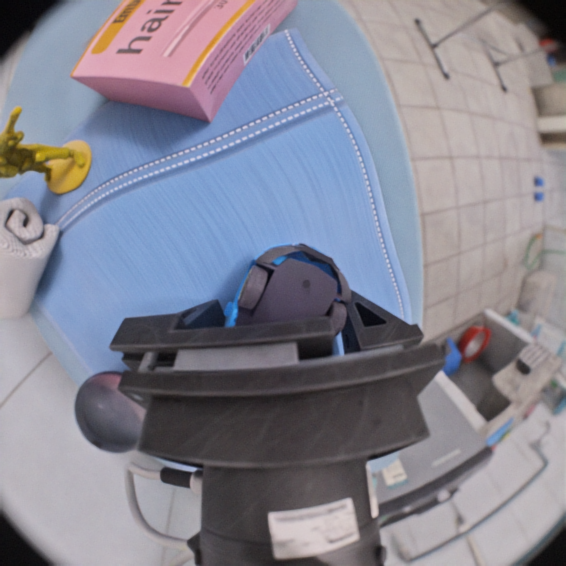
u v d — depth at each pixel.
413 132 0.796
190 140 0.092
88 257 0.106
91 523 0.069
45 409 0.106
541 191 0.943
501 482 0.487
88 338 0.127
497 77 0.579
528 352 0.710
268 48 0.073
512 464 0.531
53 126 0.065
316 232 0.118
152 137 0.087
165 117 0.083
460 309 1.242
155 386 0.051
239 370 0.058
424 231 1.000
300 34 0.069
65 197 0.087
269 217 0.113
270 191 0.107
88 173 0.086
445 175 0.888
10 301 0.065
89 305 0.118
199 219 0.109
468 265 1.114
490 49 0.465
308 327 0.064
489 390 0.801
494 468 0.594
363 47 0.076
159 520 0.156
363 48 0.076
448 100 0.711
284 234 0.117
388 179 0.112
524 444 0.576
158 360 0.070
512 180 0.905
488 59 0.519
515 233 1.068
